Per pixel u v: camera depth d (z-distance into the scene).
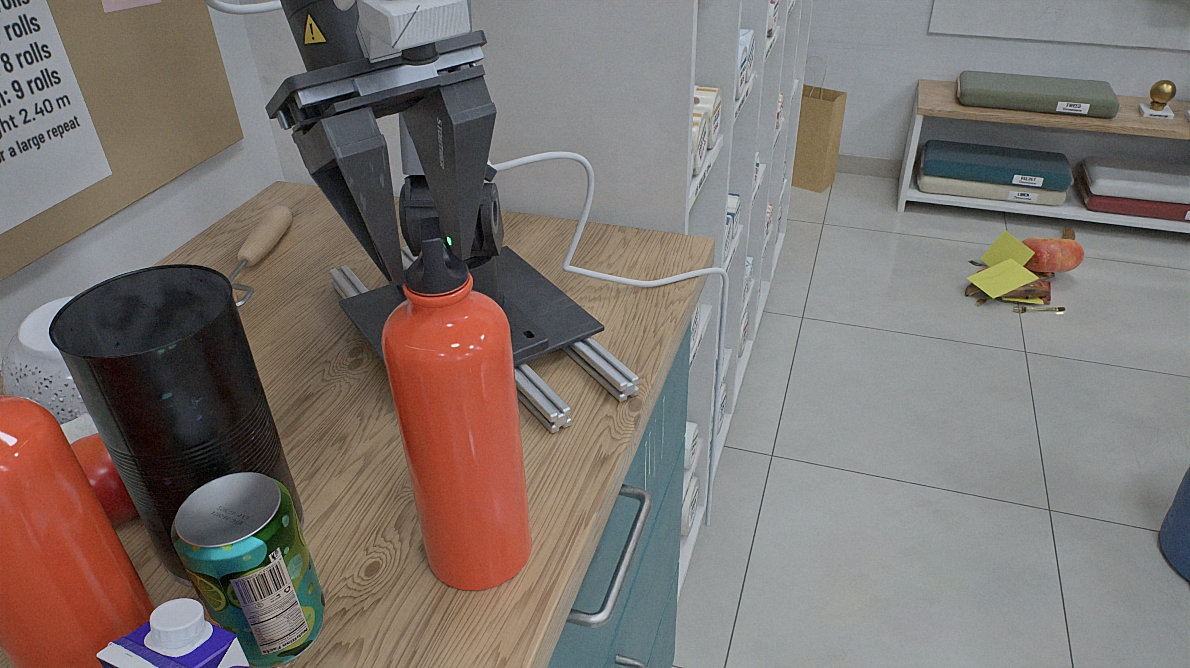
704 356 1.459
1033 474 1.886
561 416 0.689
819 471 1.909
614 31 0.883
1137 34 2.652
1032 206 2.814
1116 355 2.241
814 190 3.086
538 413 0.705
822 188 3.069
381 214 0.420
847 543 1.736
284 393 0.747
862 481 1.880
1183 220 2.699
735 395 1.953
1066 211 2.780
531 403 0.715
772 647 1.540
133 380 0.468
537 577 0.576
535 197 1.029
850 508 1.815
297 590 0.503
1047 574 1.660
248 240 0.924
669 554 1.171
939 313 2.422
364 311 0.804
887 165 3.148
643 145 0.946
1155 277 2.559
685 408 1.093
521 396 0.724
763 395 2.134
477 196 0.451
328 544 0.604
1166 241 2.739
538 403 0.697
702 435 1.564
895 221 2.888
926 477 1.886
